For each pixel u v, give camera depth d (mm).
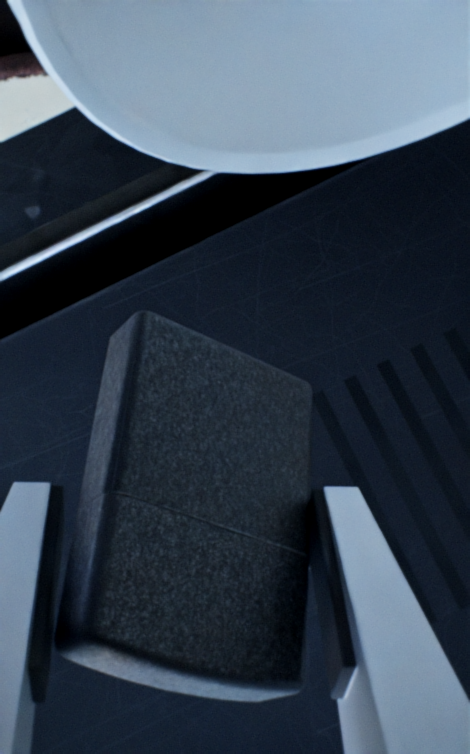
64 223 405
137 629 114
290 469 143
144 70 198
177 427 133
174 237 439
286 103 233
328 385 394
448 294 395
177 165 402
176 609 119
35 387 421
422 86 245
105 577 115
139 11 199
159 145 200
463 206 404
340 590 125
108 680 379
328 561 129
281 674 125
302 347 401
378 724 106
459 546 366
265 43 231
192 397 137
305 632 131
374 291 402
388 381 389
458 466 375
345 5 240
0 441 417
